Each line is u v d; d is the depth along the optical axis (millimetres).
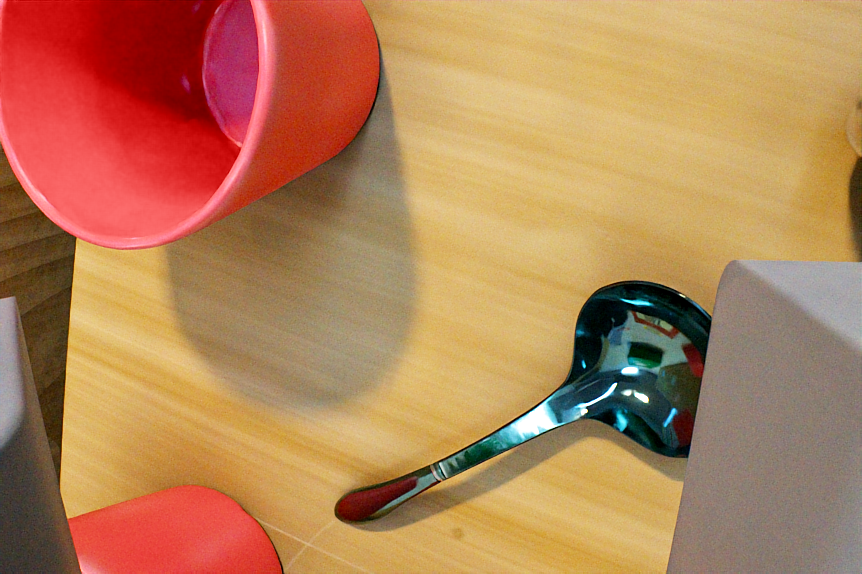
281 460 368
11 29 264
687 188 283
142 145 308
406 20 309
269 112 229
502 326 318
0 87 266
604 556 320
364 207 330
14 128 269
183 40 327
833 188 265
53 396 483
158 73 321
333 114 277
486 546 338
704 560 65
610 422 295
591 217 298
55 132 281
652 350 296
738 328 59
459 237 318
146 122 314
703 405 67
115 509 341
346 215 334
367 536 359
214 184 307
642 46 280
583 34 287
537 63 294
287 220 344
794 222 272
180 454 391
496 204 310
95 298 393
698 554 66
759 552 53
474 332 323
